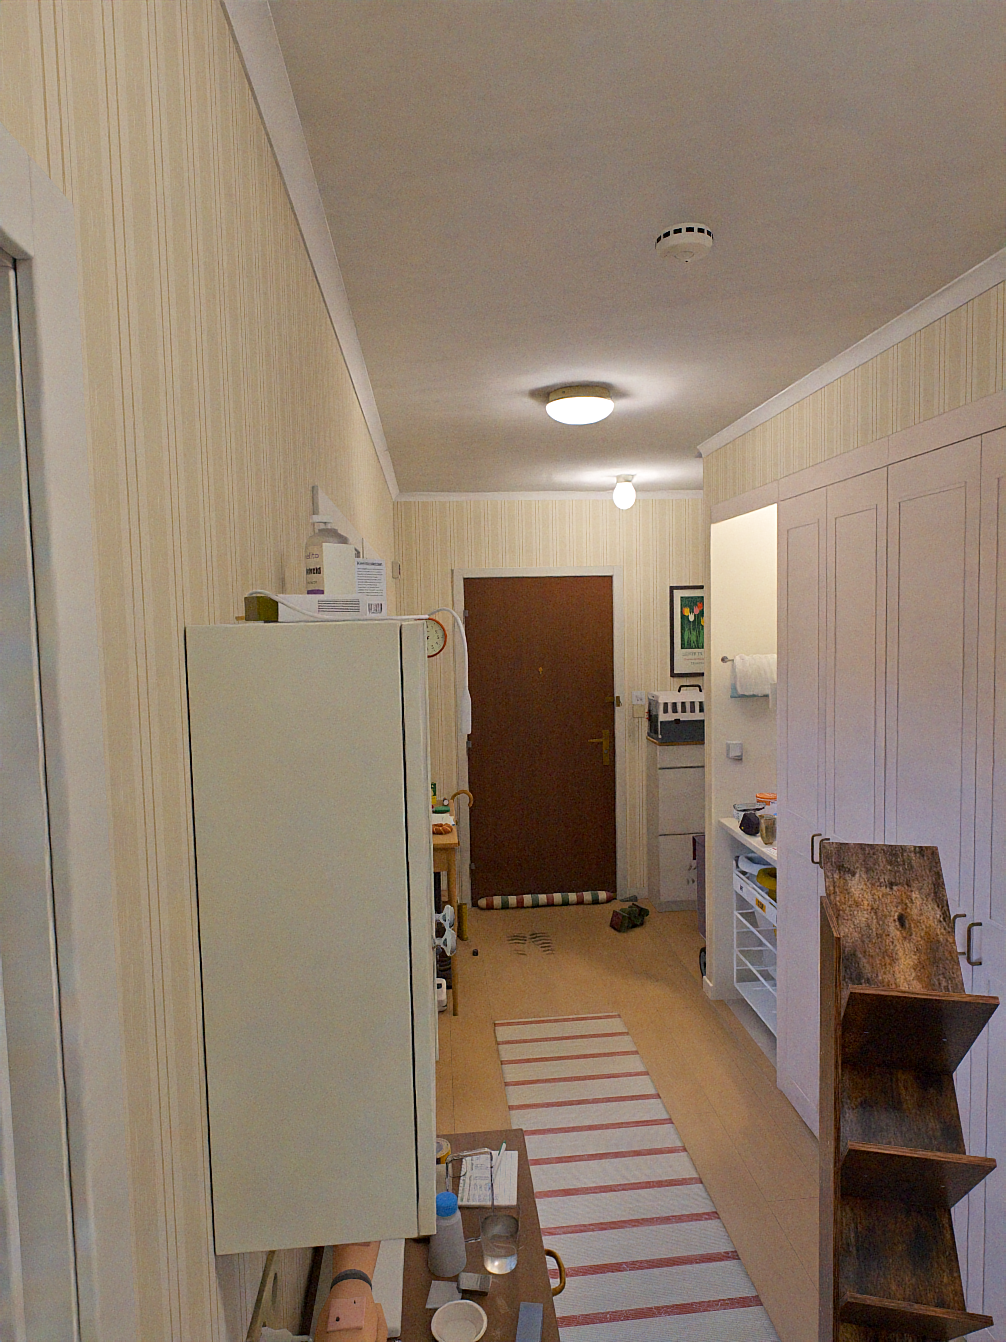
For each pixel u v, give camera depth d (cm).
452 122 128.0
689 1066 338.7
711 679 385.7
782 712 307.9
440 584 515.0
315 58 112.8
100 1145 51.4
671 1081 328.2
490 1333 121.5
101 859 52.8
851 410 251.5
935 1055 152.6
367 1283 116.5
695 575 529.5
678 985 412.4
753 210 158.3
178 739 73.1
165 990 67.8
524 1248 137.6
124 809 60.1
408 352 238.6
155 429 69.2
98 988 51.8
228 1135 78.7
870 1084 160.2
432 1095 81.4
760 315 214.8
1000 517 187.3
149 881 64.8
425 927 79.2
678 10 105.2
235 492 97.2
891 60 115.7
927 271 188.9
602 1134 295.0
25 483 46.7
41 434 46.8
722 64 115.8
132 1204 59.5
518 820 529.4
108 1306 51.9
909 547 223.2
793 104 125.3
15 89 46.8
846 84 120.8
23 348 46.4
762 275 189.1
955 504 203.2
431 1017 89.1
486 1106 314.1
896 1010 139.8
